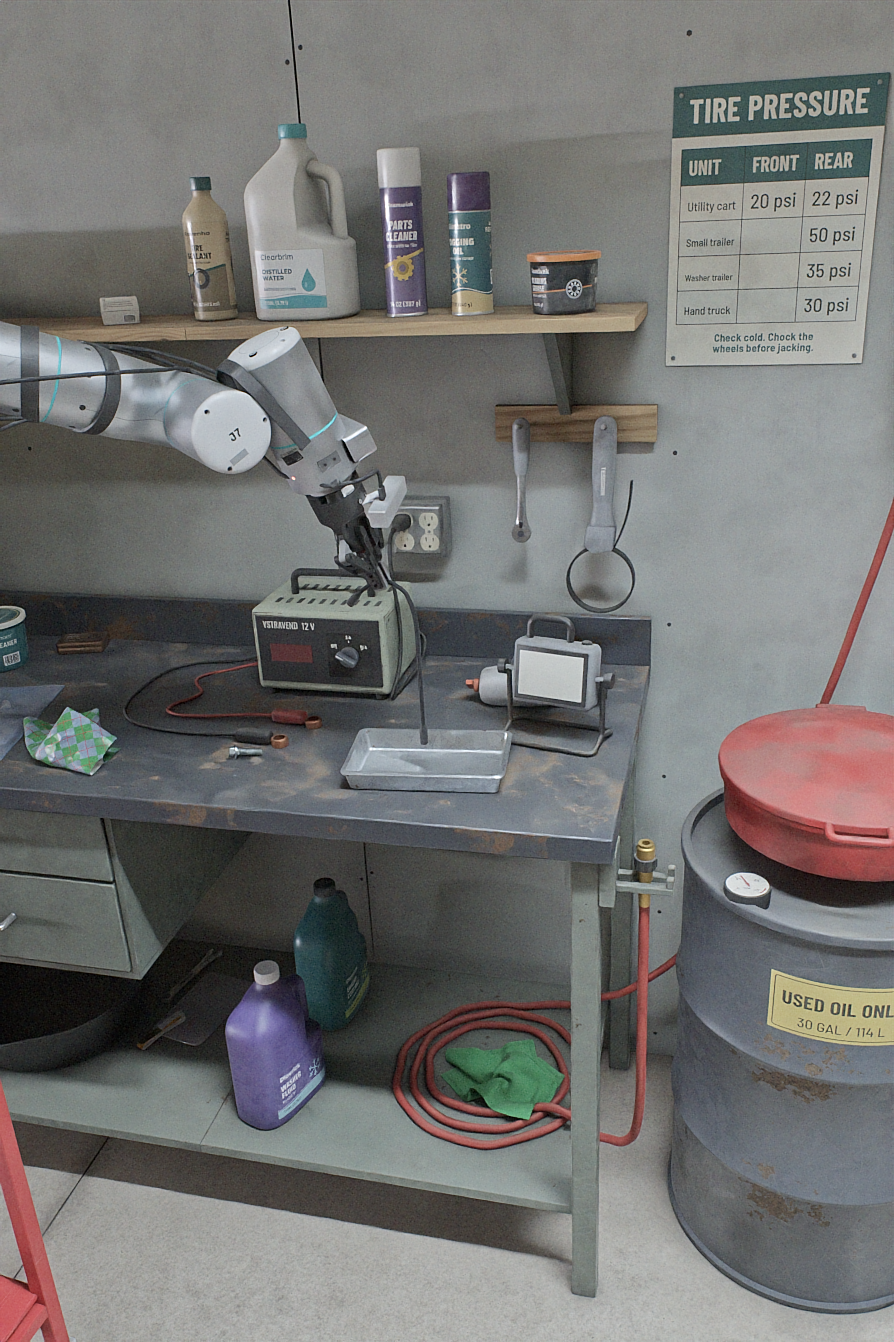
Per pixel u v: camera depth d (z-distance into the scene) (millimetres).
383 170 1687
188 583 2215
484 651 2095
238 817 1635
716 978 1727
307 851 2408
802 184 1681
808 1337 1803
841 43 1602
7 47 1887
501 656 2090
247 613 2185
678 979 1868
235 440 1370
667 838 2182
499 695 1871
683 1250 1960
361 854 2376
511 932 2362
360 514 1504
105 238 1978
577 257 1637
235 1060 1977
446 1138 1970
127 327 1821
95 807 1693
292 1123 2031
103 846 1753
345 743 1802
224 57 1810
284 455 1434
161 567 2216
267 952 2494
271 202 1717
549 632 2048
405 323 1691
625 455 1908
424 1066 2147
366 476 1439
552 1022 2221
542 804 1595
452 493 2009
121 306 1860
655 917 2261
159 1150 2223
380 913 2426
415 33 1729
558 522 1983
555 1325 1842
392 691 1929
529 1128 1993
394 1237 2012
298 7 1754
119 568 2240
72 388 1348
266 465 2075
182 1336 1856
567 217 1781
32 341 1318
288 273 1752
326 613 1900
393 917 2422
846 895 1664
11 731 1897
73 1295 1936
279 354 1357
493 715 1871
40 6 1848
